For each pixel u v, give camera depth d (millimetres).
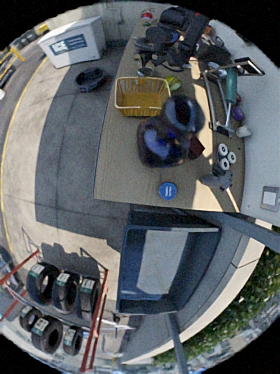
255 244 310
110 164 371
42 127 1185
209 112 347
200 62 304
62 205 1298
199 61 278
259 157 275
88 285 977
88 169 1256
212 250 518
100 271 1400
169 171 374
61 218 1316
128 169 373
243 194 378
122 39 821
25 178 1259
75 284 1286
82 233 1335
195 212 867
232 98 228
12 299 867
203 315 365
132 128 359
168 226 504
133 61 317
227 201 386
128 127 358
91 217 1313
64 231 1335
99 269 1395
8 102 1061
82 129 1204
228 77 188
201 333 579
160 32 82
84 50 763
